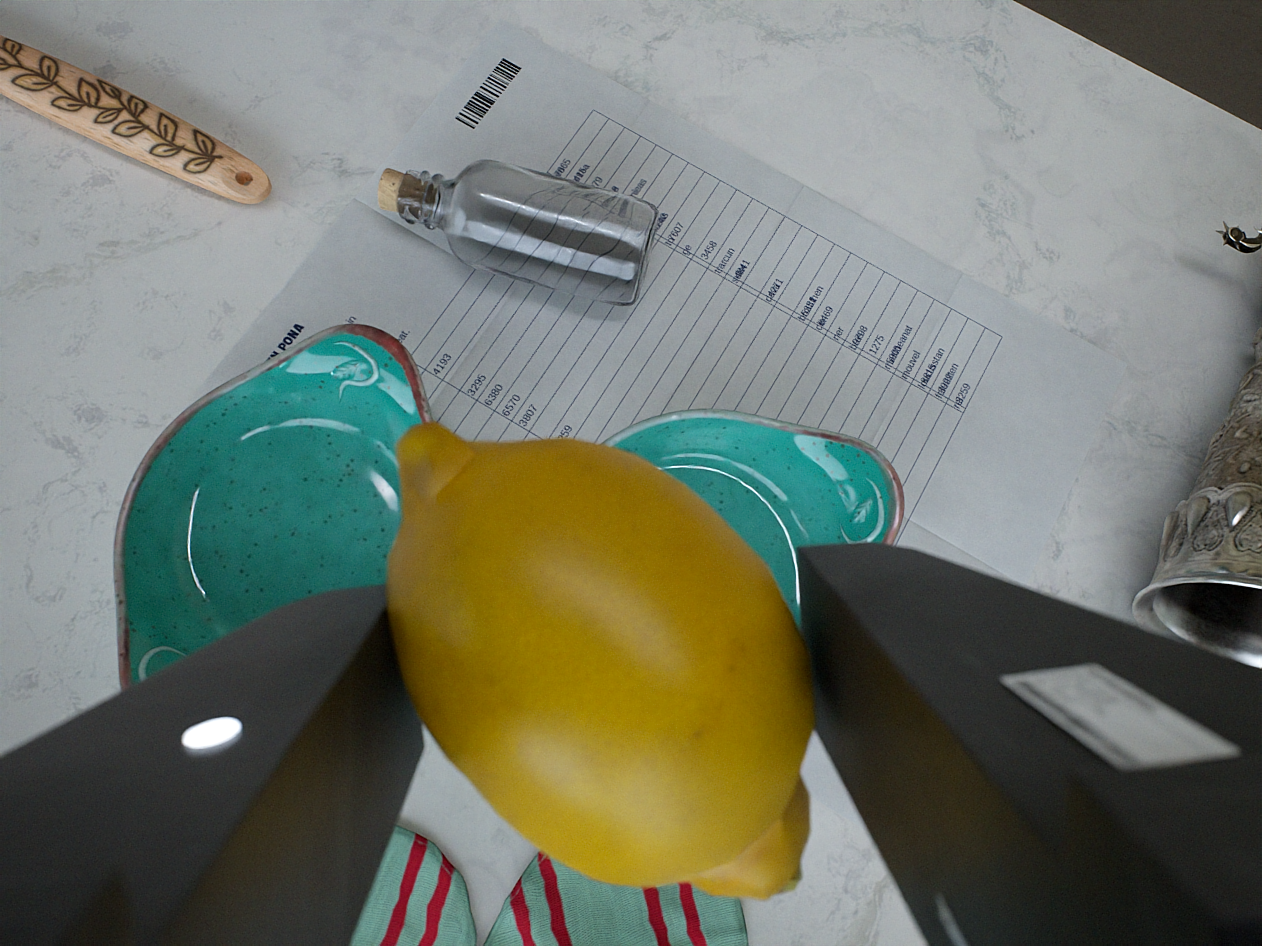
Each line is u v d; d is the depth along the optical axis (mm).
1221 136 382
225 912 62
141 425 313
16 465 306
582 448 108
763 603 105
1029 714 72
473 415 322
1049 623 90
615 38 373
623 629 94
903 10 388
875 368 339
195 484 296
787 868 110
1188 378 348
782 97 371
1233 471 293
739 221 353
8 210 331
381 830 100
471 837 284
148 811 68
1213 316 357
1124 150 376
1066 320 352
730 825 100
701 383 332
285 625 107
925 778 77
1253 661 307
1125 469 336
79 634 292
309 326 327
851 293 347
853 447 289
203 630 281
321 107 353
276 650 99
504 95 361
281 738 78
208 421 290
